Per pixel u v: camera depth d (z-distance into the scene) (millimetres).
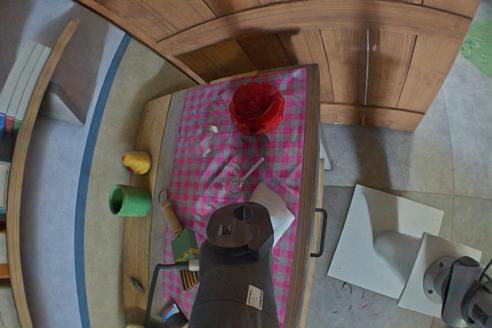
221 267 155
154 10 443
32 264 360
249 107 415
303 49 587
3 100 153
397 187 968
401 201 944
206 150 493
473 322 178
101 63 483
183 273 449
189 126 547
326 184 1133
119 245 645
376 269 971
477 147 748
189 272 438
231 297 125
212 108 518
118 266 639
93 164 538
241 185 459
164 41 596
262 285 146
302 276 393
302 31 502
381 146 1014
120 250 648
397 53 460
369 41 460
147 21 491
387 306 930
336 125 1127
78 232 505
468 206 774
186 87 861
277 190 428
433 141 883
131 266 618
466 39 686
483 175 730
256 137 457
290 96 430
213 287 136
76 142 475
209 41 596
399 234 687
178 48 641
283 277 407
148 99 691
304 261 394
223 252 167
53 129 399
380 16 340
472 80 725
